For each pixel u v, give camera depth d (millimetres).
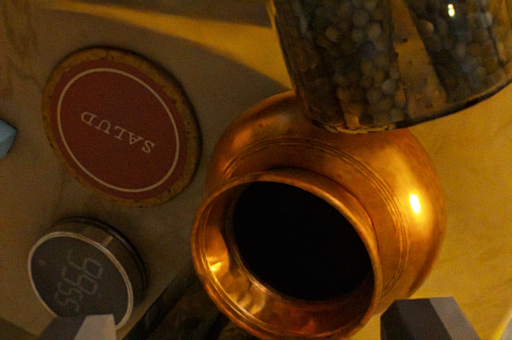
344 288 599
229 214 548
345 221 605
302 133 526
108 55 620
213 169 558
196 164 632
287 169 524
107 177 658
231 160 546
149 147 637
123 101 630
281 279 603
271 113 537
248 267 561
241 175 511
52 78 641
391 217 524
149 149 638
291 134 528
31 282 699
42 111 655
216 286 549
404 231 528
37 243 682
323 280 604
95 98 636
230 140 549
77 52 628
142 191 653
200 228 535
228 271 554
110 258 665
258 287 559
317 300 555
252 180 507
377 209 522
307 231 610
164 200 651
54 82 642
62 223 683
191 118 619
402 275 540
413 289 552
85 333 136
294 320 550
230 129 553
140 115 630
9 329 1467
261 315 552
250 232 605
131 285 670
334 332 535
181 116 620
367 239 499
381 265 534
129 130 637
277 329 548
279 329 548
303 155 525
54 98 647
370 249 500
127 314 680
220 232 548
